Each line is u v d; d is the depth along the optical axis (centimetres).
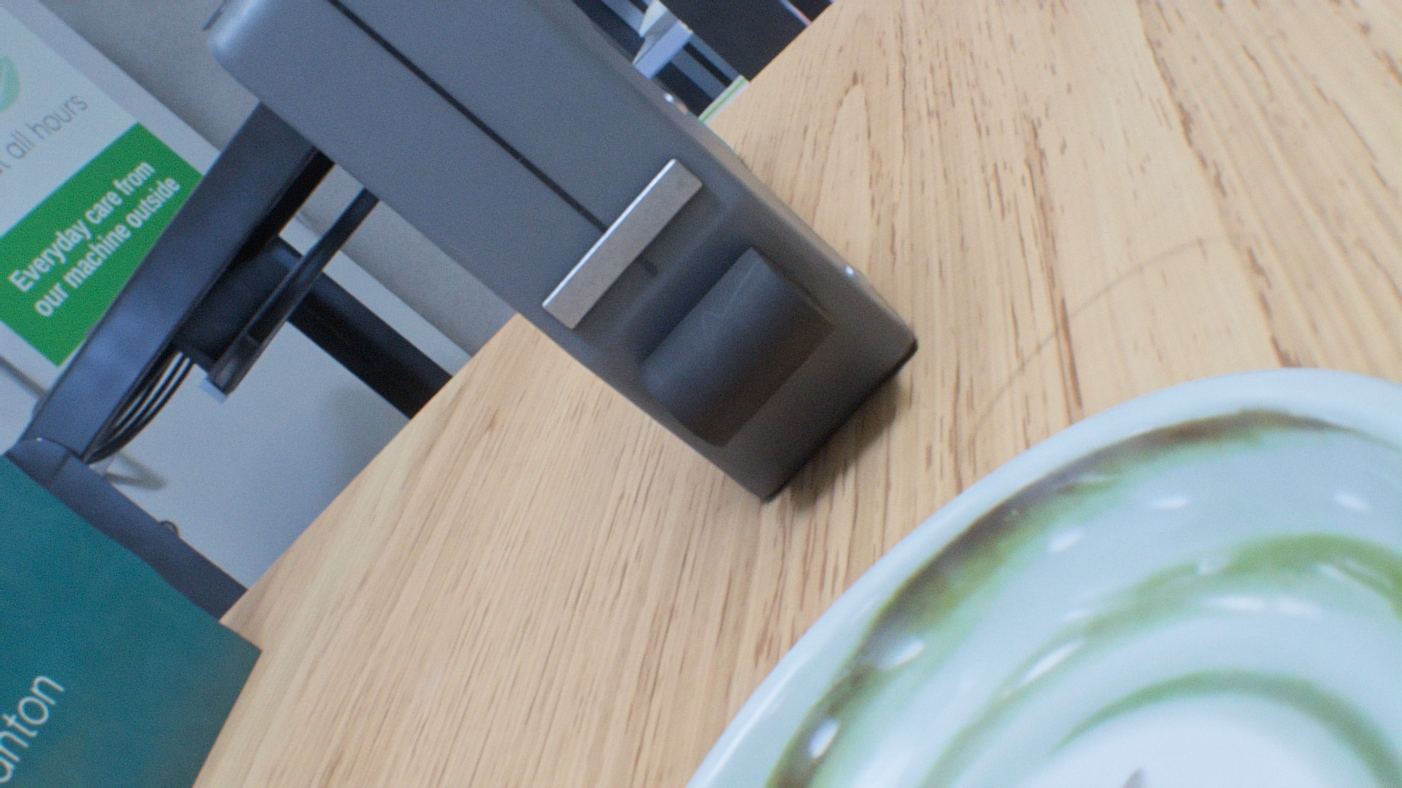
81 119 170.2
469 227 20.2
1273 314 14.8
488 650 29.8
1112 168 20.8
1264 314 14.9
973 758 12.3
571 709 23.7
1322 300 14.2
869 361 22.0
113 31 244.1
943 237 24.6
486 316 267.9
